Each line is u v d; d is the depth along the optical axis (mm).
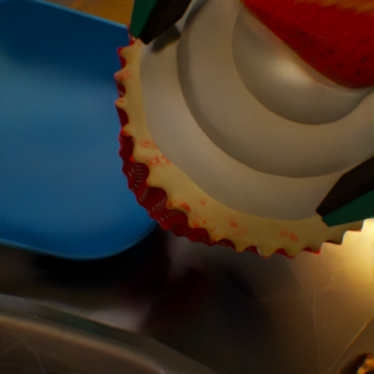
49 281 245
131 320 244
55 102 263
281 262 261
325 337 254
